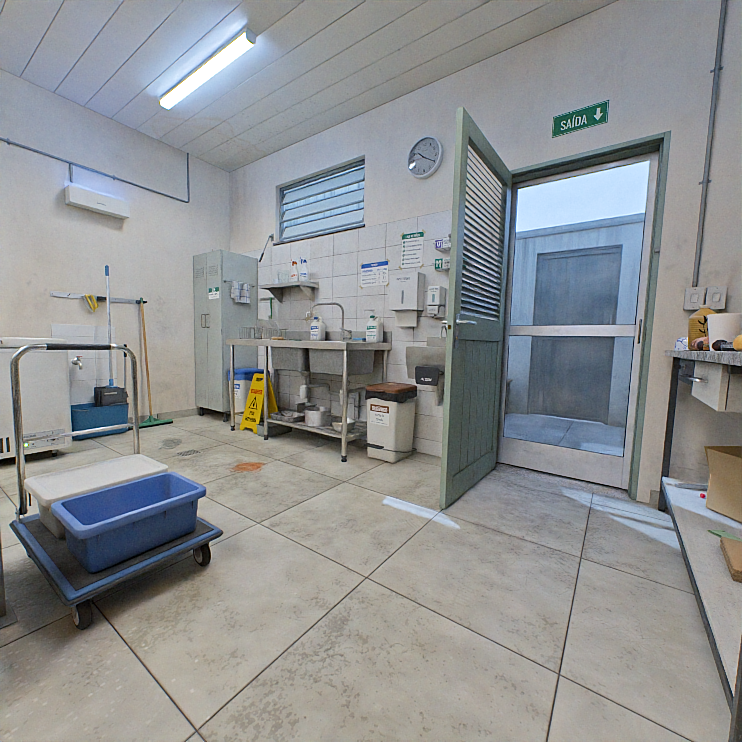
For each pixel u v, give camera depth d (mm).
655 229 1984
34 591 1223
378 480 2293
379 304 3063
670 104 1908
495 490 2183
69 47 2443
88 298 3142
